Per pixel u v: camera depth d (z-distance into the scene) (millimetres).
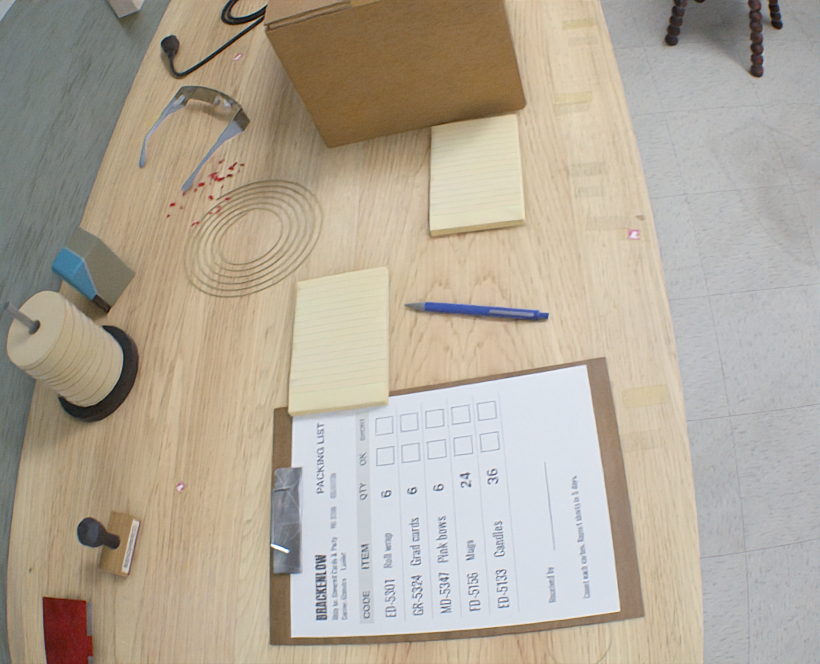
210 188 855
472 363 645
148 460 690
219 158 878
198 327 753
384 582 567
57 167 864
